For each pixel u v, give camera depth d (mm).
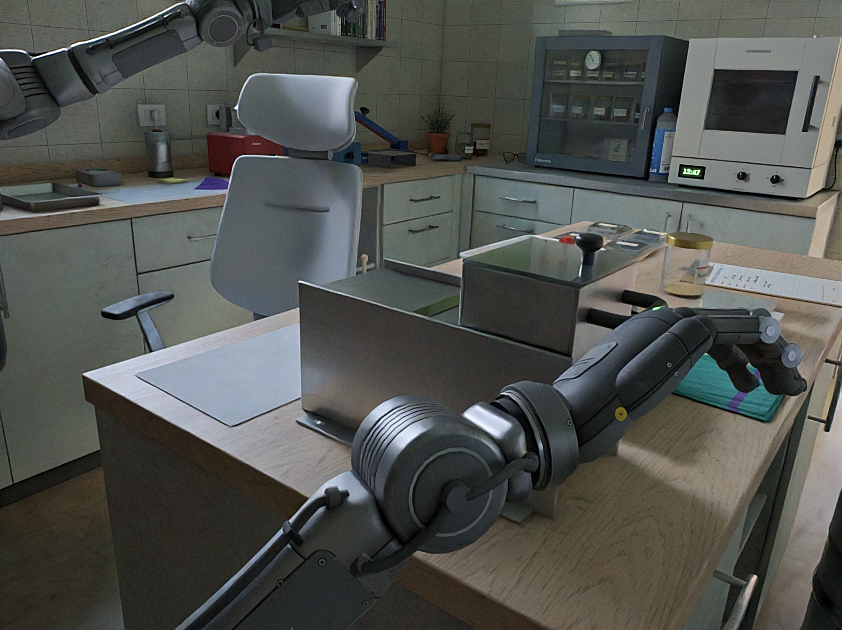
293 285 1832
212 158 2660
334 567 343
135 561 949
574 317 570
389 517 343
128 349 2163
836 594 1208
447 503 338
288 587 339
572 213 3145
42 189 2154
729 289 1394
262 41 1026
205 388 855
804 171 2589
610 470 709
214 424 771
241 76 3000
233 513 754
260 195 1844
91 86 1022
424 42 3941
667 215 2838
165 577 901
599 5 3458
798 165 2592
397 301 744
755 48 2587
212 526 790
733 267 1562
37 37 2314
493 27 3846
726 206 2746
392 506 341
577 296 564
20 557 1825
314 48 3295
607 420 384
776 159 2633
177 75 2756
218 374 897
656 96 2968
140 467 868
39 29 2314
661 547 592
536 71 3260
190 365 921
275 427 769
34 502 2058
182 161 2842
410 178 3085
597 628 500
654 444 766
